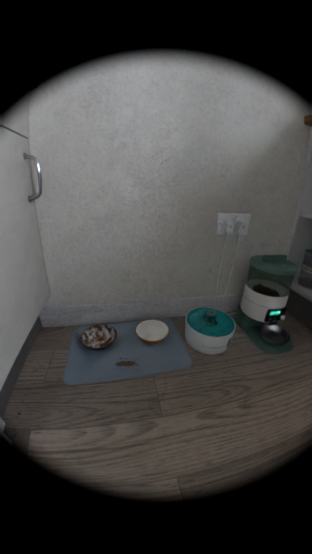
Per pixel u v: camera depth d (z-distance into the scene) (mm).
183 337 791
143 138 616
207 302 922
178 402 535
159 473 368
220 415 500
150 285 839
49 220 655
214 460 395
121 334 787
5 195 434
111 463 381
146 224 733
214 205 758
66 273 742
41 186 567
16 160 476
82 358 661
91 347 655
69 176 615
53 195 627
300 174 778
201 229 787
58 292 765
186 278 863
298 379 603
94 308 810
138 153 632
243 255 878
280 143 708
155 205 712
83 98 530
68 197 640
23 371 587
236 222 797
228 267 886
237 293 958
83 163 609
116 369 629
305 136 713
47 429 434
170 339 773
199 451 415
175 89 570
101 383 579
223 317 790
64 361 645
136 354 694
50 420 457
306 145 730
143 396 548
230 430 461
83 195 648
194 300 902
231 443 431
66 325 815
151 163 653
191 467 382
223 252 829
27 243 564
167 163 663
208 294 923
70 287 768
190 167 684
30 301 570
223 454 407
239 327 864
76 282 765
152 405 524
